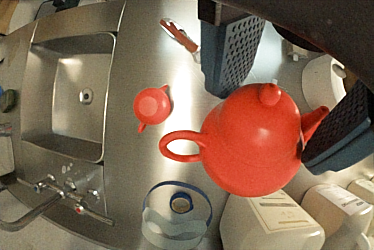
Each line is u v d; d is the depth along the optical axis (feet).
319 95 0.942
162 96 0.910
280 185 0.246
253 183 0.244
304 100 1.134
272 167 0.232
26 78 1.173
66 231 0.945
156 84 1.136
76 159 1.191
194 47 1.065
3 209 0.655
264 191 0.249
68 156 1.195
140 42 1.110
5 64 1.112
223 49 0.199
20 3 1.412
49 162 1.198
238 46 0.221
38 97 1.426
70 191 1.107
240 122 0.224
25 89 1.188
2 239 0.335
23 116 1.206
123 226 1.220
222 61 0.217
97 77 1.685
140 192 1.204
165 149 0.304
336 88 0.783
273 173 0.235
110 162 1.187
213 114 0.321
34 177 1.220
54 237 0.819
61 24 1.089
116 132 1.166
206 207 1.211
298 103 1.137
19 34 1.082
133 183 1.199
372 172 1.193
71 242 0.867
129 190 1.204
